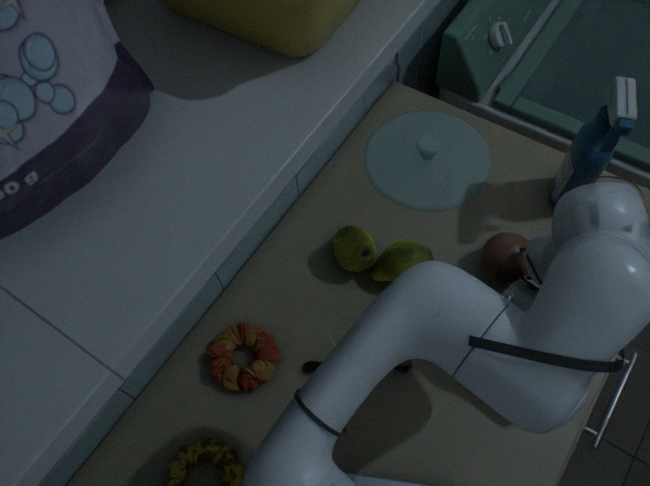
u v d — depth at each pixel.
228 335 0.793
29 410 0.279
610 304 0.390
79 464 0.748
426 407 0.752
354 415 0.753
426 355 0.464
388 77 1.014
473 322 0.437
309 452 0.449
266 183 0.335
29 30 0.262
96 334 0.296
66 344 0.295
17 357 0.293
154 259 0.315
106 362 0.288
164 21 0.410
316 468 0.450
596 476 1.468
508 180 0.913
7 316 0.305
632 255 0.398
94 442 0.754
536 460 0.711
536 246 0.704
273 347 0.782
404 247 0.790
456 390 0.759
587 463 1.484
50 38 0.272
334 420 0.457
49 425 0.275
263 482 0.444
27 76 0.269
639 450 1.490
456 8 1.150
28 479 0.271
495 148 0.945
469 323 0.437
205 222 0.325
